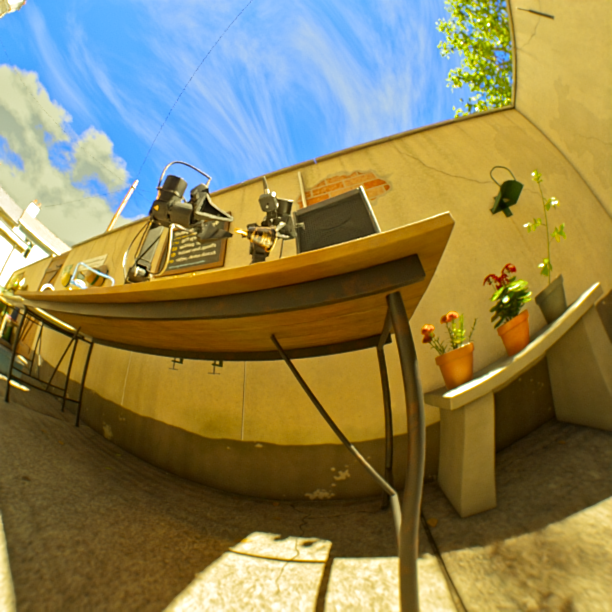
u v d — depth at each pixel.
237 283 0.352
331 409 0.640
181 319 0.396
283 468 0.502
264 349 0.778
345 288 0.305
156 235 0.757
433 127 1.380
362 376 0.686
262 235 0.492
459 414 0.261
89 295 0.484
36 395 0.765
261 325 0.524
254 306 0.347
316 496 0.347
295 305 0.321
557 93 0.419
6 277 4.187
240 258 1.378
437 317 0.692
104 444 0.611
